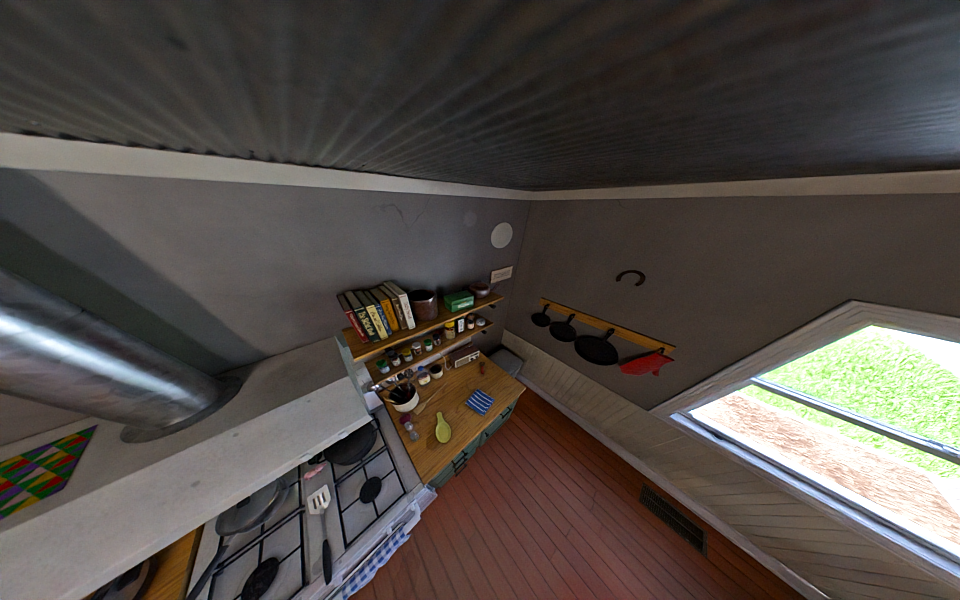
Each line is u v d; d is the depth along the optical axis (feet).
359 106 0.684
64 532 1.117
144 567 2.060
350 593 2.307
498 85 0.530
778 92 0.537
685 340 3.044
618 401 4.486
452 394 4.206
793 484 2.818
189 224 1.462
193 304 1.693
